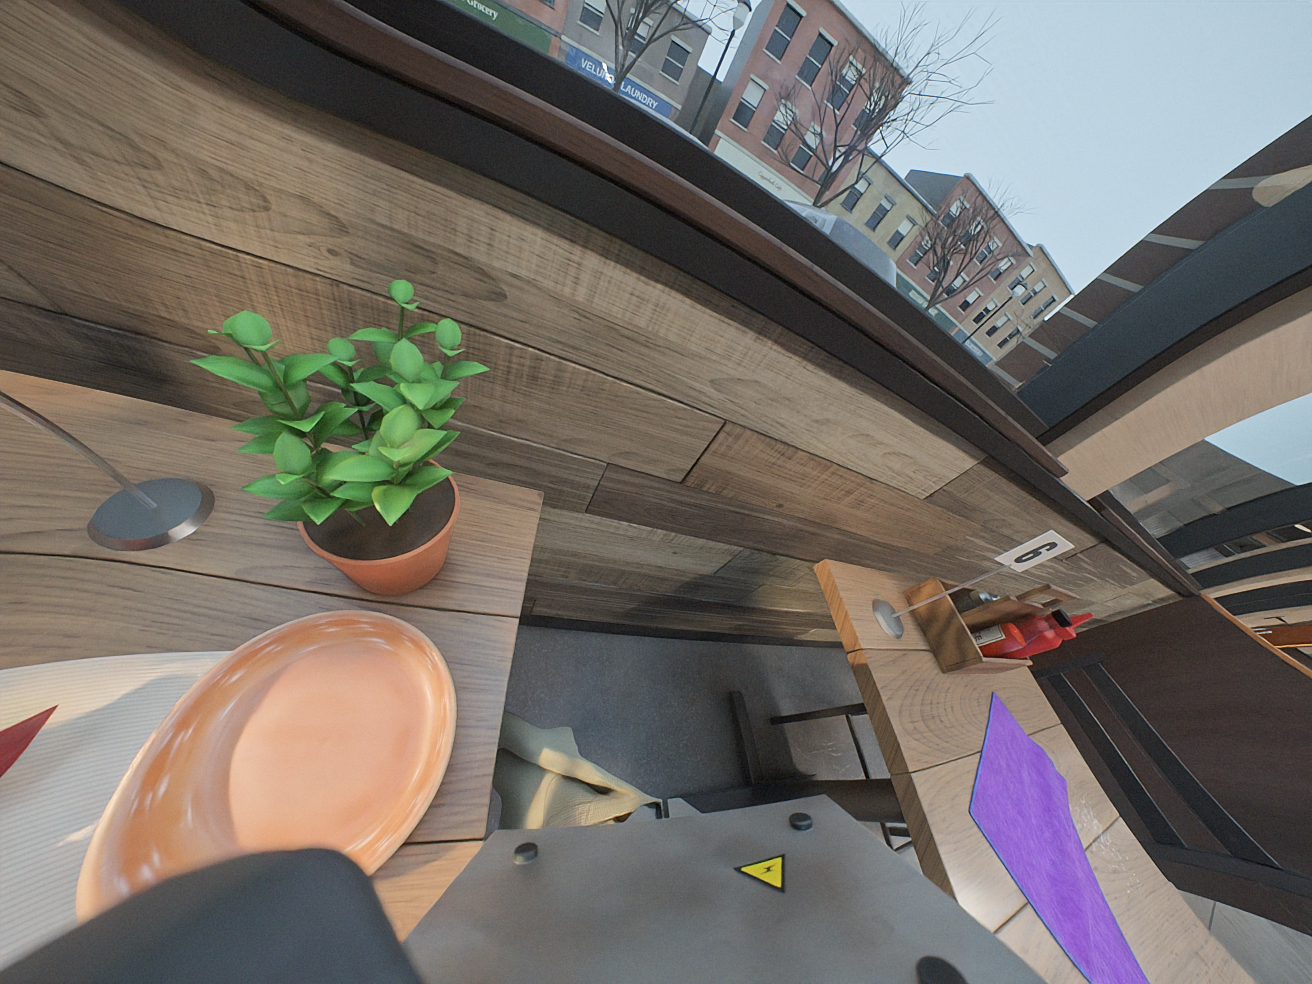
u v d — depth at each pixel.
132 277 0.230
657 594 0.818
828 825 0.075
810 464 0.482
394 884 0.158
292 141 0.188
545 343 0.326
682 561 0.695
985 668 0.500
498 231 0.250
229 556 0.213
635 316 0.312
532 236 0.255
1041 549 0.366
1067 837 0.374
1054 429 0.510
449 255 0.259
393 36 0.148
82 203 0.196
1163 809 1.336
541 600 0.820
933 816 0.330
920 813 0.333
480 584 0.290
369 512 0.206
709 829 0.080
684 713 0.991
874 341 0.322
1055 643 0.471
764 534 0.632
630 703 0.944
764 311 0.295
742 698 1.066
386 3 0.169
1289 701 1.166
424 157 0.208
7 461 0.182
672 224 0.240
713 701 1.054
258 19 0.140
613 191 0.222
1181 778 0.559
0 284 0.228
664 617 0.964
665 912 0.053
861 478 0.515
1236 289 0.348
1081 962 0.284
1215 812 0.521
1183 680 1.378
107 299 0.240
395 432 0.133
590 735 0.848
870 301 0.346
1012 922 0.285
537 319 0.307
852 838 0.068
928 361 0.334
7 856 0.118
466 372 0.186
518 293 0.288
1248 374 0.394
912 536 0.676
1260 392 0.422
